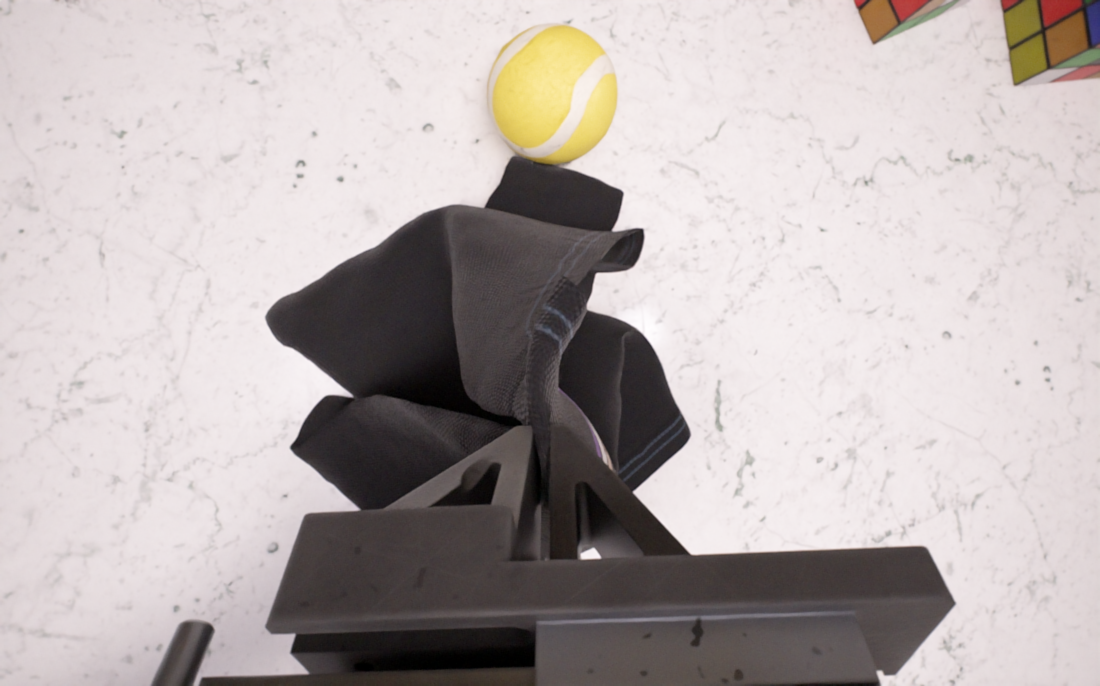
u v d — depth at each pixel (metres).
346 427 0.287
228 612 0.311
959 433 0.364
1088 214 0.378
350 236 0.324
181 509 0.310
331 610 0.076
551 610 0.074
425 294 0.303
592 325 0.323
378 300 0.294
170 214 0.313
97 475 0.306
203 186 0.315
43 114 0.307
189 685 0.078
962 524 0.363
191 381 0.312
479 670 0.077
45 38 0.308
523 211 0.321
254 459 0.315
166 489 0.309
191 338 0.313
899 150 0.364
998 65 0.373
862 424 0.356
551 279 0.225
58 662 0.301
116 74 0.312
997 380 0.368
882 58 0.364
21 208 0.305
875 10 0.350
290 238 0.320
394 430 0.283
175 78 0.315
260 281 0.318
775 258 0.353
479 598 0.076
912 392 0.361
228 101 0.318
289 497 0.317
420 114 0.330
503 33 0.337
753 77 0.354
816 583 0.074
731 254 0.349
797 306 0.353
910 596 0.072
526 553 0.102
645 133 0.345
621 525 0.110
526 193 0.315
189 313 0.313
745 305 0.350
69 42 0.309
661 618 0.075
